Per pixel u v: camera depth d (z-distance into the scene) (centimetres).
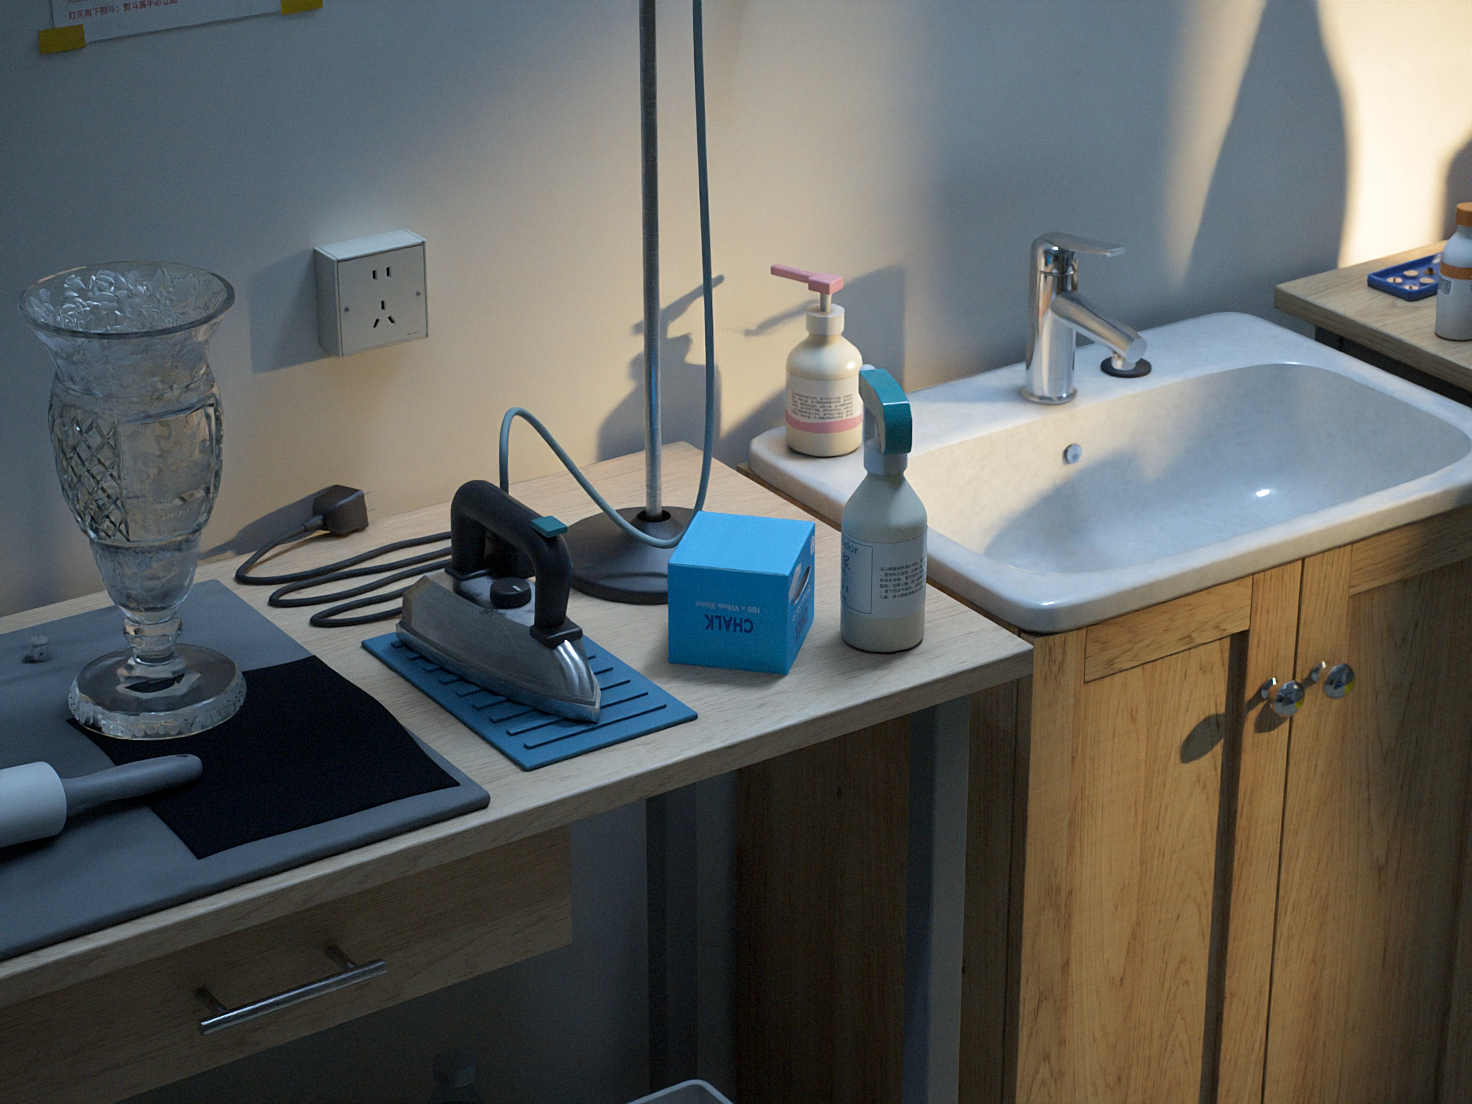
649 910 315.7
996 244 318.1
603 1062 327.0
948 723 268.5
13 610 272.4
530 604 257.5
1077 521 316.0
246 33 265.8
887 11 300.9
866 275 310.4
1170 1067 306.0
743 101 295.4
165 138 265.0
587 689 251.3
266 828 236.1
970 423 308.5
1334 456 321.8
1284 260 340.8
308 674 257.5
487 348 289.3
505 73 280.6
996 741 283.1
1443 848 317.3
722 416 306.7
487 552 263.7
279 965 239.2
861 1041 313.3
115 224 265.2
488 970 250.4
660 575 273.0
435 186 280.6
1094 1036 298.5
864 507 259.7
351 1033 307.9
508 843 247.1
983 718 283.8
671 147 292.8
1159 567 280.7
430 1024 312.9
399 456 288.2
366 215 277.8
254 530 282.6
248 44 266.2
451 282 284.9
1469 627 307.8
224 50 265.2
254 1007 233.9
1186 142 327.3
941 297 316.6
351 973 237.8
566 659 251.7
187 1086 299.5
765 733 252.3
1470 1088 331.9
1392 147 343.8
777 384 309.0
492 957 250.2
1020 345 324.5
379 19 272.0
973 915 292.5
